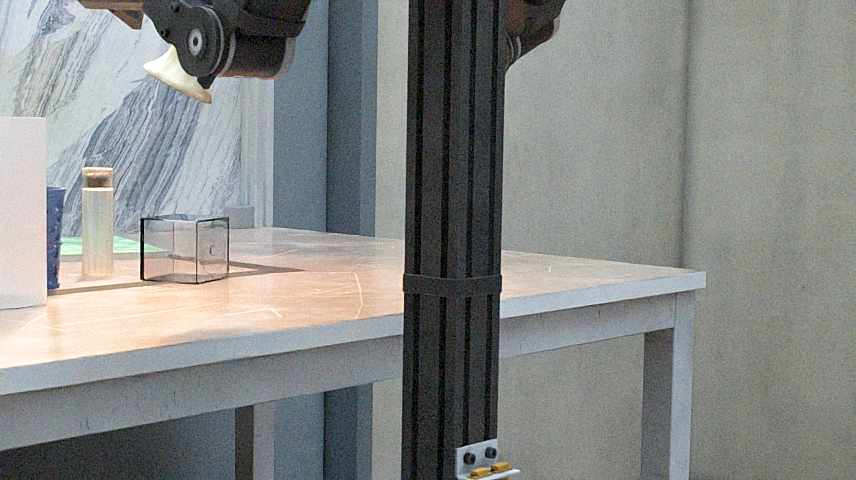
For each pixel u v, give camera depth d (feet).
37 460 8.317
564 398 11.469
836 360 11.719
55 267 5.847
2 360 4.303
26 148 5.310
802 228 11.841
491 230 4.454
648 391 6.854
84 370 4.385
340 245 7.698
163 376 4.642
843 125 11.571
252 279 6.249
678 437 6.833
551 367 11.318
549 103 11.063
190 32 4.242
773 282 12.030
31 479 8.297
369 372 5.314
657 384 6.820
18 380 4.224
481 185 4.377
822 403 11.816
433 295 4.378
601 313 6.321
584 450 11.714
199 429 9.162
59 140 7.737
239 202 8.657
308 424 9.845
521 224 10.922
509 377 10.949
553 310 6.020
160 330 4.887
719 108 12.253
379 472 9.992
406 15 9.862
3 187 5.260
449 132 4.351
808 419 11.901
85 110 7.840
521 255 7.368
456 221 4.316
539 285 6.216
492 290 4.440
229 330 4.912
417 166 4.421
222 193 8.559
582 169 11.426
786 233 11.932
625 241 11.921
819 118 11.695
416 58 4.375
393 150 9.865
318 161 9.739
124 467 8.763
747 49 12.060
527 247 10.994
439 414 4.422
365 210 9.692
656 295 6.563
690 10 12.372
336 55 9.710
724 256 12.301
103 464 8.650
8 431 4.250
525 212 10.947
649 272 6.746
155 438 8.916
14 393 4.219
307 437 9.847
